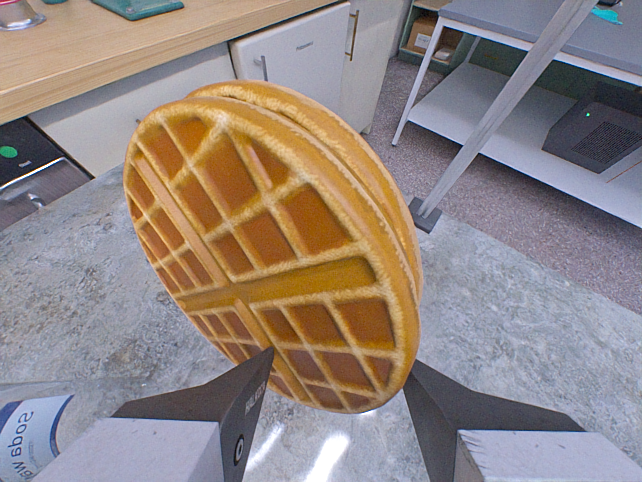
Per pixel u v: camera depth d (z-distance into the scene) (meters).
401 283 0.066
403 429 0.266
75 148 0.475
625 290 1.190
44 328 0.305
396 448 0.257
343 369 0.100
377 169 0.076
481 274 0.374
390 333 0.075
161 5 0.526
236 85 0.082
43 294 0.328
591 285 1.197
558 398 0.288
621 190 1.261
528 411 0.068
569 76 1.818
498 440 0.057
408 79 2.295
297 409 0.272
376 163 0.076
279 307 0.099
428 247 0.397
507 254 0.396
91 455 0.056
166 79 0.535
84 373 0.281
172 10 0.540
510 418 0.066
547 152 1.409
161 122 0.081
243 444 0.081
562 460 0.052
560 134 1.316
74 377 0.279
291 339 0.109
